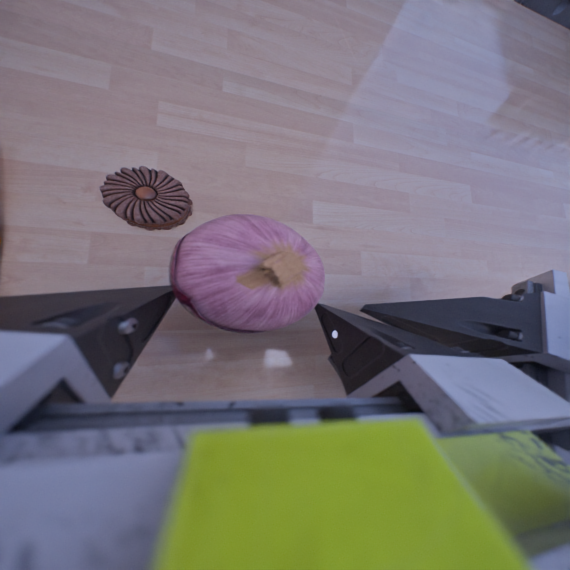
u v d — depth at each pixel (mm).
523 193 219
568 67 280
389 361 59
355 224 162
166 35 144
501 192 210
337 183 163
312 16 179
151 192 112
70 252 113
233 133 146
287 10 173
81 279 113
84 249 115
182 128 138
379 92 187
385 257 164
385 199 172
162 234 126
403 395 54
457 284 179
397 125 187
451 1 234
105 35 134
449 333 86
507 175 216
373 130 179
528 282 106
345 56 183
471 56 229
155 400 114
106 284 115
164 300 78
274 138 154
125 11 139
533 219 217
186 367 120
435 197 187
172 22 146
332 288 149
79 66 127
